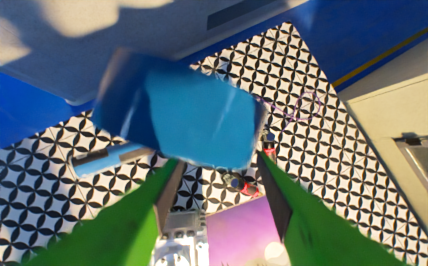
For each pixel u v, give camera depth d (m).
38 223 0.429
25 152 0.448
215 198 0.490
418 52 1.098
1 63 0.766
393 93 0.682
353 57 1.662
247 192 0.459
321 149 0.552
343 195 0.539
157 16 0.975
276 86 0.565
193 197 0.483
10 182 0.434
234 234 0.481
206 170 0.498
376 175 0.563
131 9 0.856
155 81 0.079
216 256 0.467
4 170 0.436
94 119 0.094
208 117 0.083
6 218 0.422
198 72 0.079
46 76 0.951
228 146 0.092
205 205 0.484
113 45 0.998
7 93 1.242
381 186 0.559
